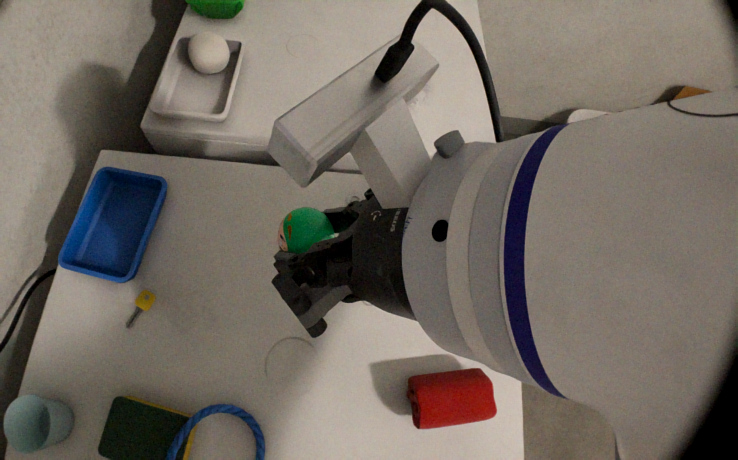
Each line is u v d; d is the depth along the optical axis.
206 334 0.472
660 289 0.078
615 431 0.110
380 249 0.187
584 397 0.106
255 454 0.415
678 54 1.190
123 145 0.801
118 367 0.452
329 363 0.460
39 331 0.466
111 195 0.550
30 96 0.524
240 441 0.421
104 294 0.490
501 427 0.428
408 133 0.178
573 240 0.097
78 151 0.653
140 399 0.431
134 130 0.841
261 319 0.481
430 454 0.416
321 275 0.265
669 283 0.076
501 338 0.121
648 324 0.080
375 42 0.692
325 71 0.660
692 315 0.072
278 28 0.705
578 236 0.096
